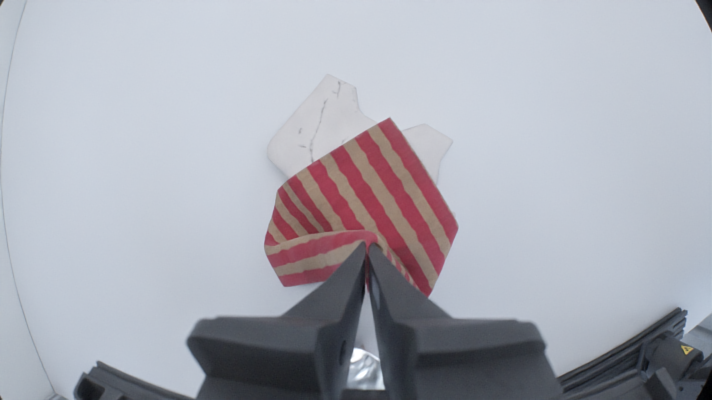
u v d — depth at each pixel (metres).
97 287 0.241
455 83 0.214
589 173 0.208
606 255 0.209
